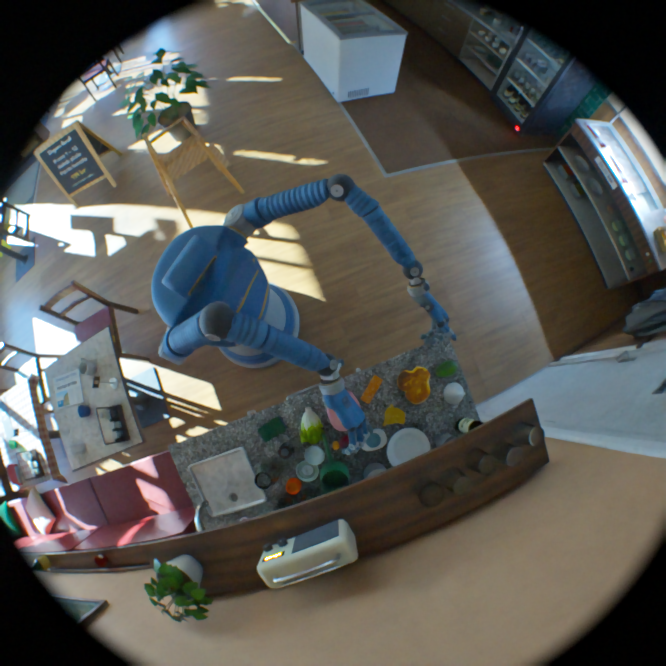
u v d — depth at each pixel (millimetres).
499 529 747
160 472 1837
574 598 354
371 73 2268
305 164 2539
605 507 545
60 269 2423
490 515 845
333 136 2576
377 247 2471
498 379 2389
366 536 885
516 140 2637
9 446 1527
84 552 1221
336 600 715
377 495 899
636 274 2082
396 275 2451
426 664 378
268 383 2359
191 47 2768
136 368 2349
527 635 336
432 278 2455
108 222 2473
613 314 2470
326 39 1943
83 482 1804
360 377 1475
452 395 1425
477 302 2444
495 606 463
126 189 2509
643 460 587
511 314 2441
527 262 2491
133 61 2771
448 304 2437
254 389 2353
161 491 1823
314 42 2187
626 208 1773
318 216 2489
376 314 2420
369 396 1453
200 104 2622
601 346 1976
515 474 908
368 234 2480
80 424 1575
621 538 410
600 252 2405
